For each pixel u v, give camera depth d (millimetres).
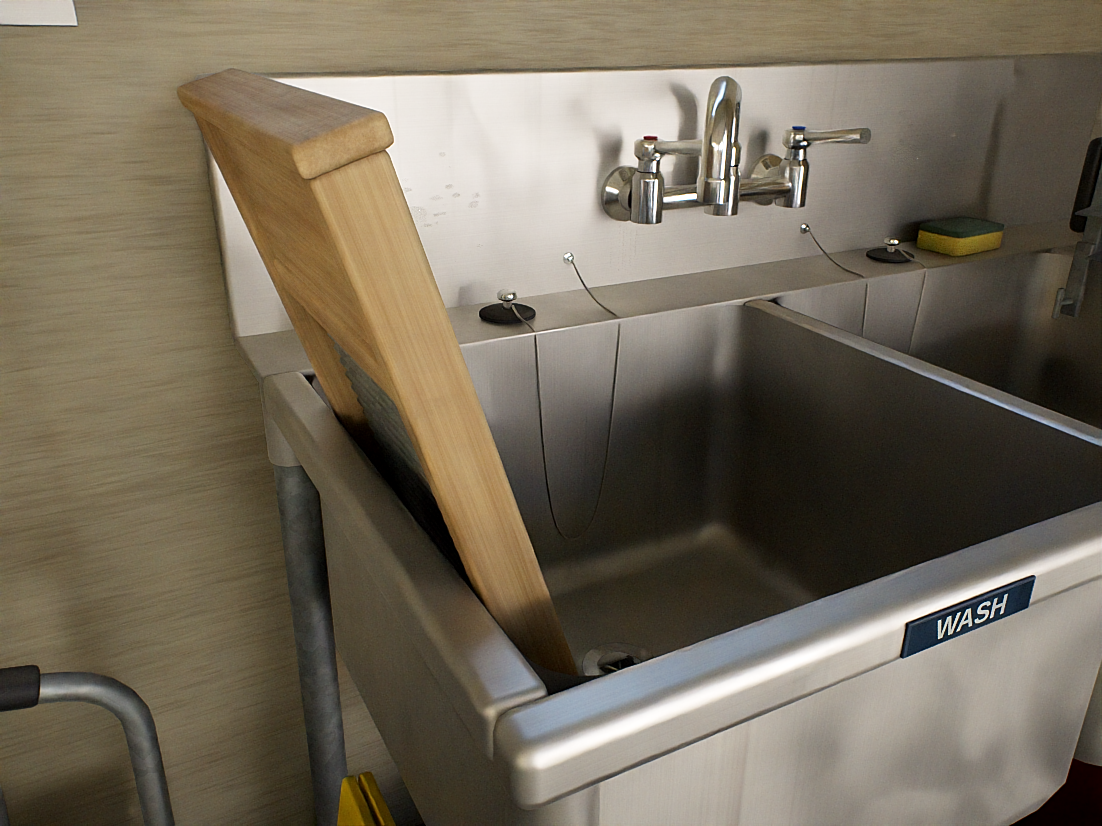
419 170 897
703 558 1066
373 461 744
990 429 756
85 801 1008
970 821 672
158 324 865
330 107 403
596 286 1044
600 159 988
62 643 932
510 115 922
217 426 927
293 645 1062
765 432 1009
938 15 1182
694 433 1041
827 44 1115
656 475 1036
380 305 402
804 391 942
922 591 495
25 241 791
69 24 746
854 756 565
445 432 441
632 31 987
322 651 981
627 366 962
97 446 879
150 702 1002
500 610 498
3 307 801
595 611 972
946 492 806
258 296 867
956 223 1216
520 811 431
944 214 1273
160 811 663
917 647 491
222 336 897
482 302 982
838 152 1143
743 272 1106
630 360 961
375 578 546
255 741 1084
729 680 432
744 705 440
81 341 839
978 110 1232
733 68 1027
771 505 1022
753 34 1061
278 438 874
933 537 828
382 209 387
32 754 960
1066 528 556
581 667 893
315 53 845
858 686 540
